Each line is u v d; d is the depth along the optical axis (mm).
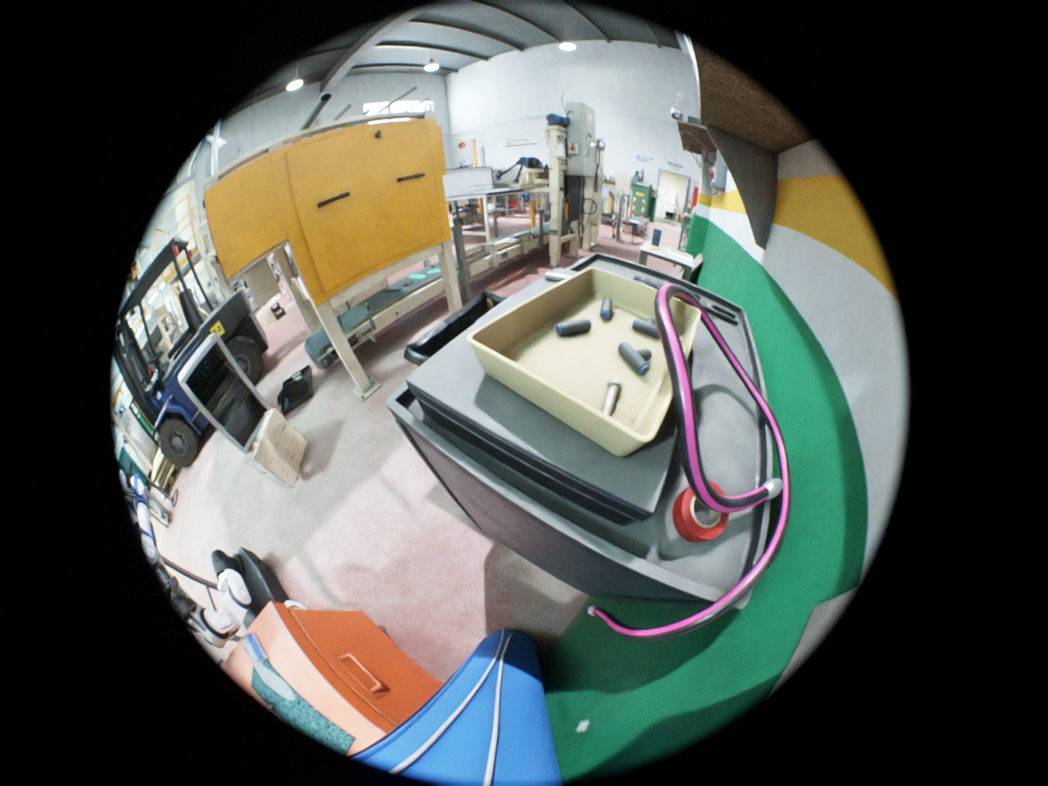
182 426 847
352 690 160
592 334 277
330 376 1672
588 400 212
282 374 1773
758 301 417
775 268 307
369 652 362
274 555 732
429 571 821
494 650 416
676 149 3864
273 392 1610
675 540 172
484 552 882
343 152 605
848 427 72
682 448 149
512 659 356
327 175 632
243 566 503
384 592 735
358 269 1085
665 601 194
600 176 2518
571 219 2430
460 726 82
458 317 1019
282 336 2342
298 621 262
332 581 725
